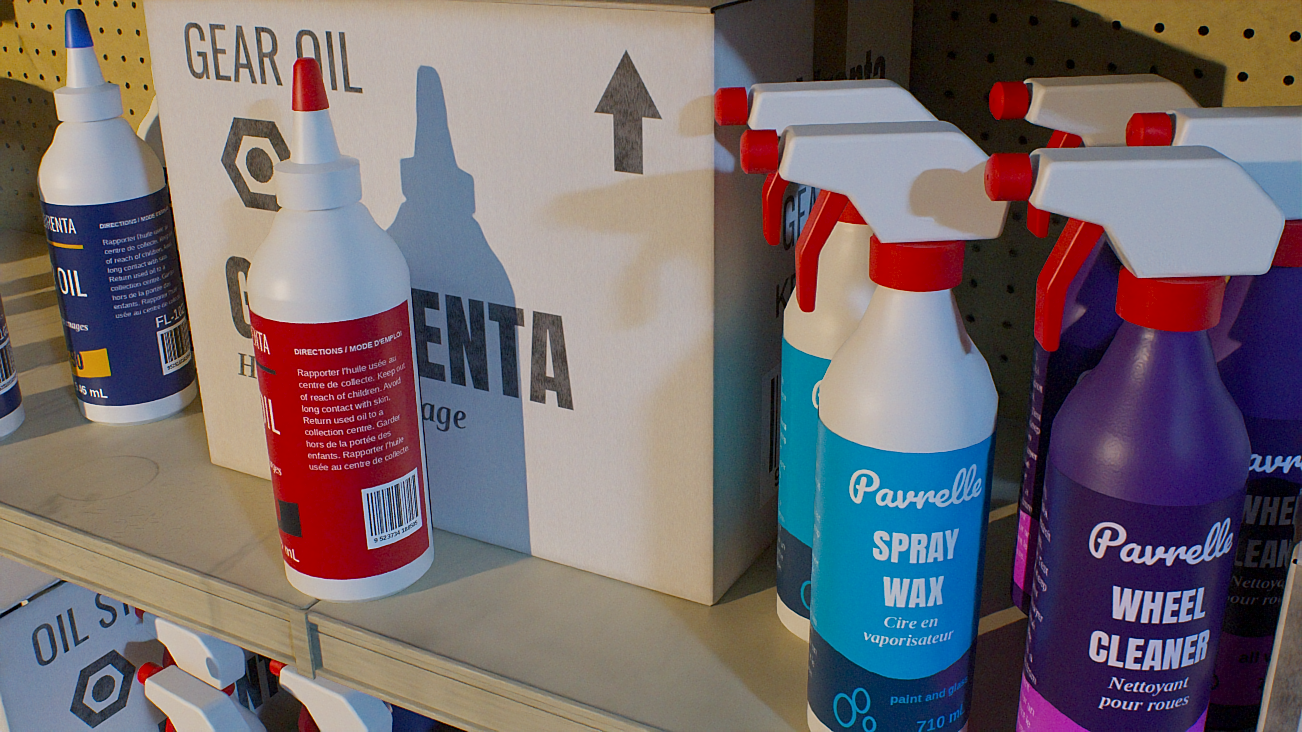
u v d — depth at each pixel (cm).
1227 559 48.0
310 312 63.5
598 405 68.3
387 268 65.2
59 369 102.0
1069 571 49.0
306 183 63.2
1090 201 44.5
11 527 81.5
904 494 51.1
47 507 80.6
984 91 84.8
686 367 64.9
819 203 50.2
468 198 68.1
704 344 63.9
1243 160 51.1
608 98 62.0
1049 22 81.4
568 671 64.2
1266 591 55.6
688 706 61.4
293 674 91.1
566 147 64.1
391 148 69.5
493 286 69.2
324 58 69.6
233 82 73.4
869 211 49.2
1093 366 60.4
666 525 68.8
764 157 48.8
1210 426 46.0
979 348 90.9
